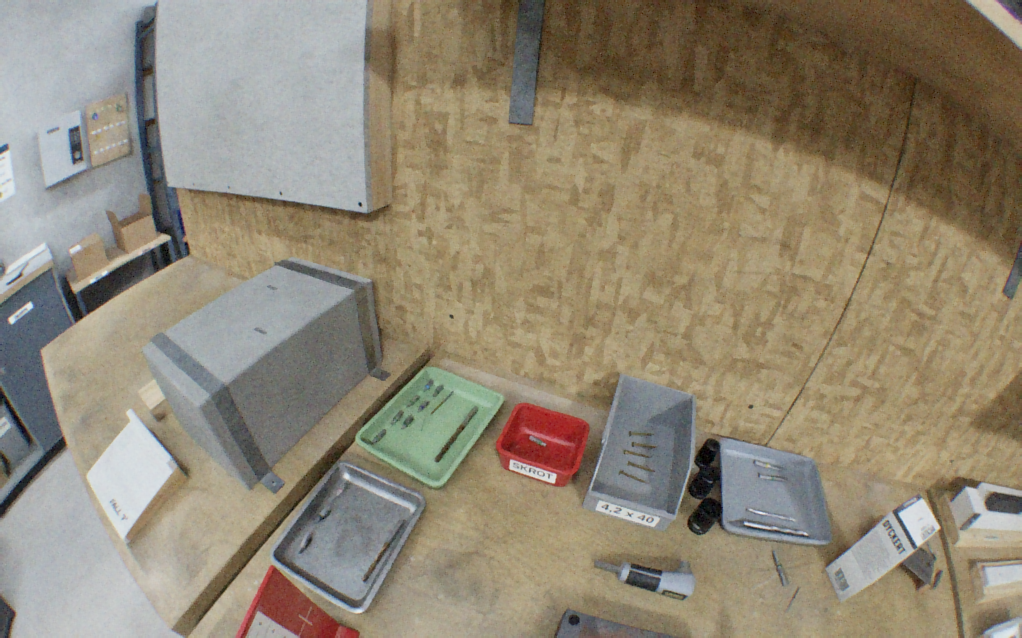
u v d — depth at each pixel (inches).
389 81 17.21
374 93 16.59
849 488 17.00
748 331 17.30
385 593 12.18
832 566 12.49
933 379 13.52
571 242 18.63
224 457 13.20
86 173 44.02
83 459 11.83
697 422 21.04
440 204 20.18
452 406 21.17
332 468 15.81
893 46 6.95
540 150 16.86
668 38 12.36
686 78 12.98
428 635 11.05
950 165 9.04
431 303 23.93
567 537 15.26
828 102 10.93
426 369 22.25
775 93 11.79
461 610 12.10
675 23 11.90
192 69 18.75
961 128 7.88
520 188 18.16
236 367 13.41
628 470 18.39
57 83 26.07
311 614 8.64
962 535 11.13
